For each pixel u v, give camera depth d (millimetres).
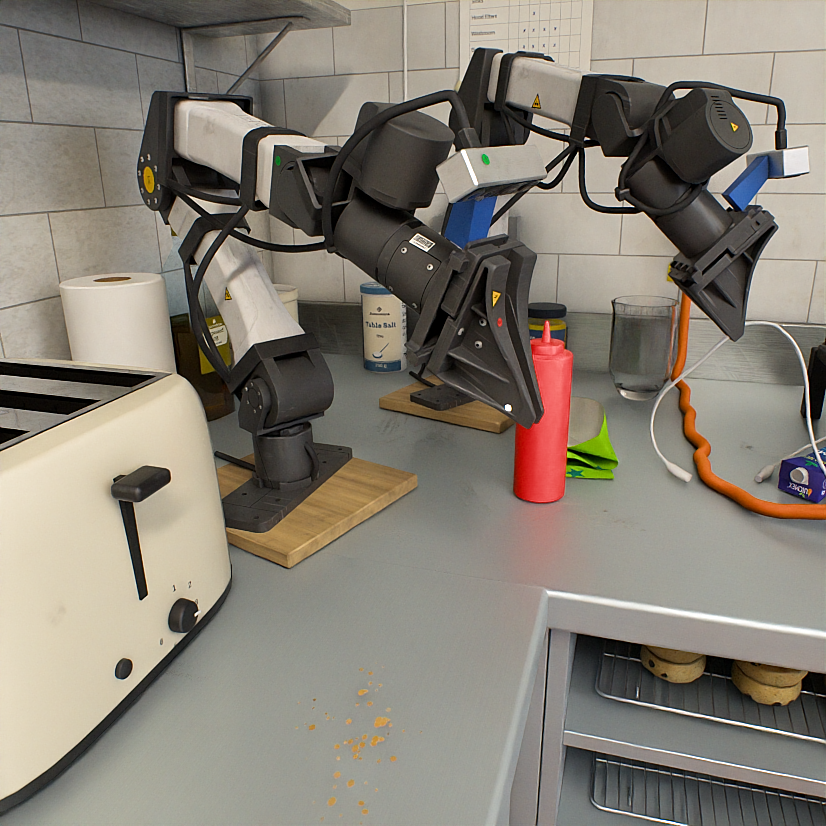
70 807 381
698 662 696
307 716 446
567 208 1142
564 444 714
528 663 493
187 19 949
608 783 767
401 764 408
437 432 933
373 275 521
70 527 389
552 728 651
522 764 676
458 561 623
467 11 1088
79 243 863
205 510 520
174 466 478
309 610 556
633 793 753
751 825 711
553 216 1153
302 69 1200
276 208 573
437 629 530
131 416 446
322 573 608
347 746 422
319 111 1215
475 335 492
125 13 900
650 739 649
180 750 420
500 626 533
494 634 523
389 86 1165
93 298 739
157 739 428
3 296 763
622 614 562
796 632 522
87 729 411
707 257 660
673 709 662
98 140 877
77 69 832
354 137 469
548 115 764
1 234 753
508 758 413
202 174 718
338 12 972
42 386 500
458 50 1114
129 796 388
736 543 643
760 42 986
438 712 448
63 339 852
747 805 734
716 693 705
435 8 1104
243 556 637
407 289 498
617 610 562
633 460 832
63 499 385
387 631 529
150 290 770
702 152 600
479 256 448
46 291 820
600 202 1123
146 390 491
